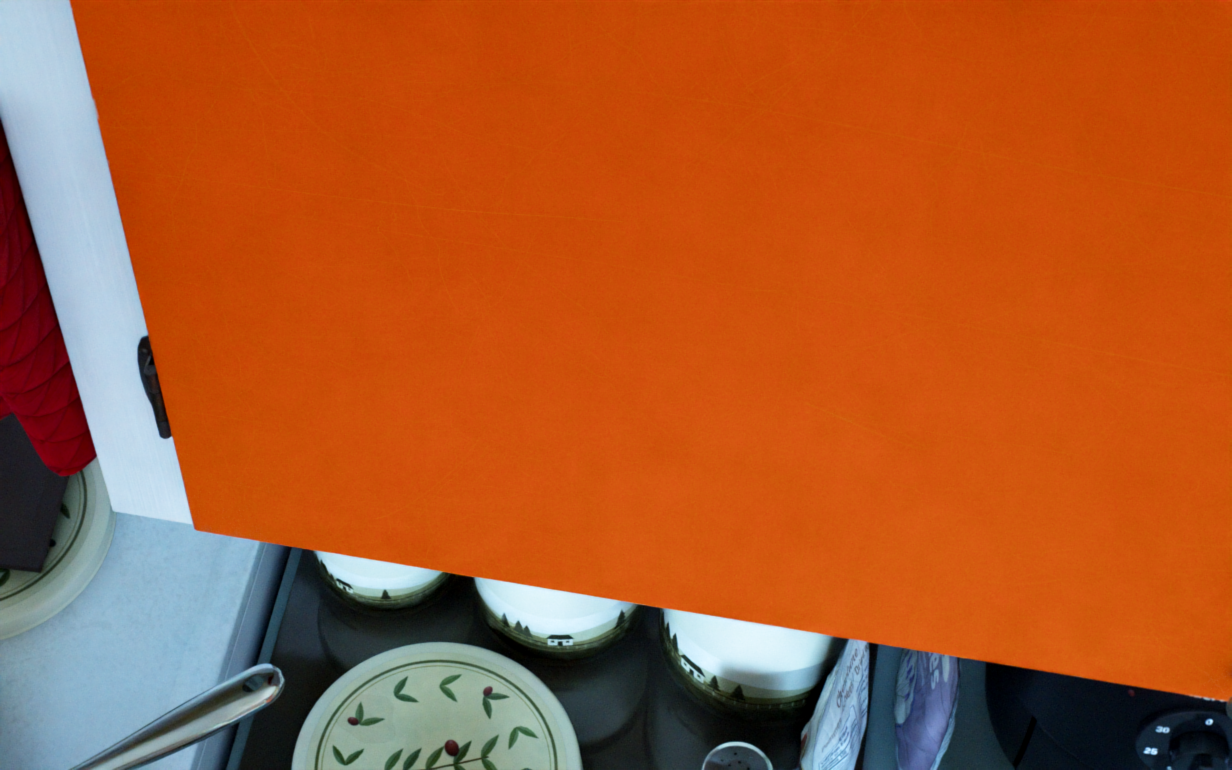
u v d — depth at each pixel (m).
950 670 1.478
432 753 1.607
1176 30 0.792
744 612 1.158
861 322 0.954
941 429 1.002
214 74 0.912
